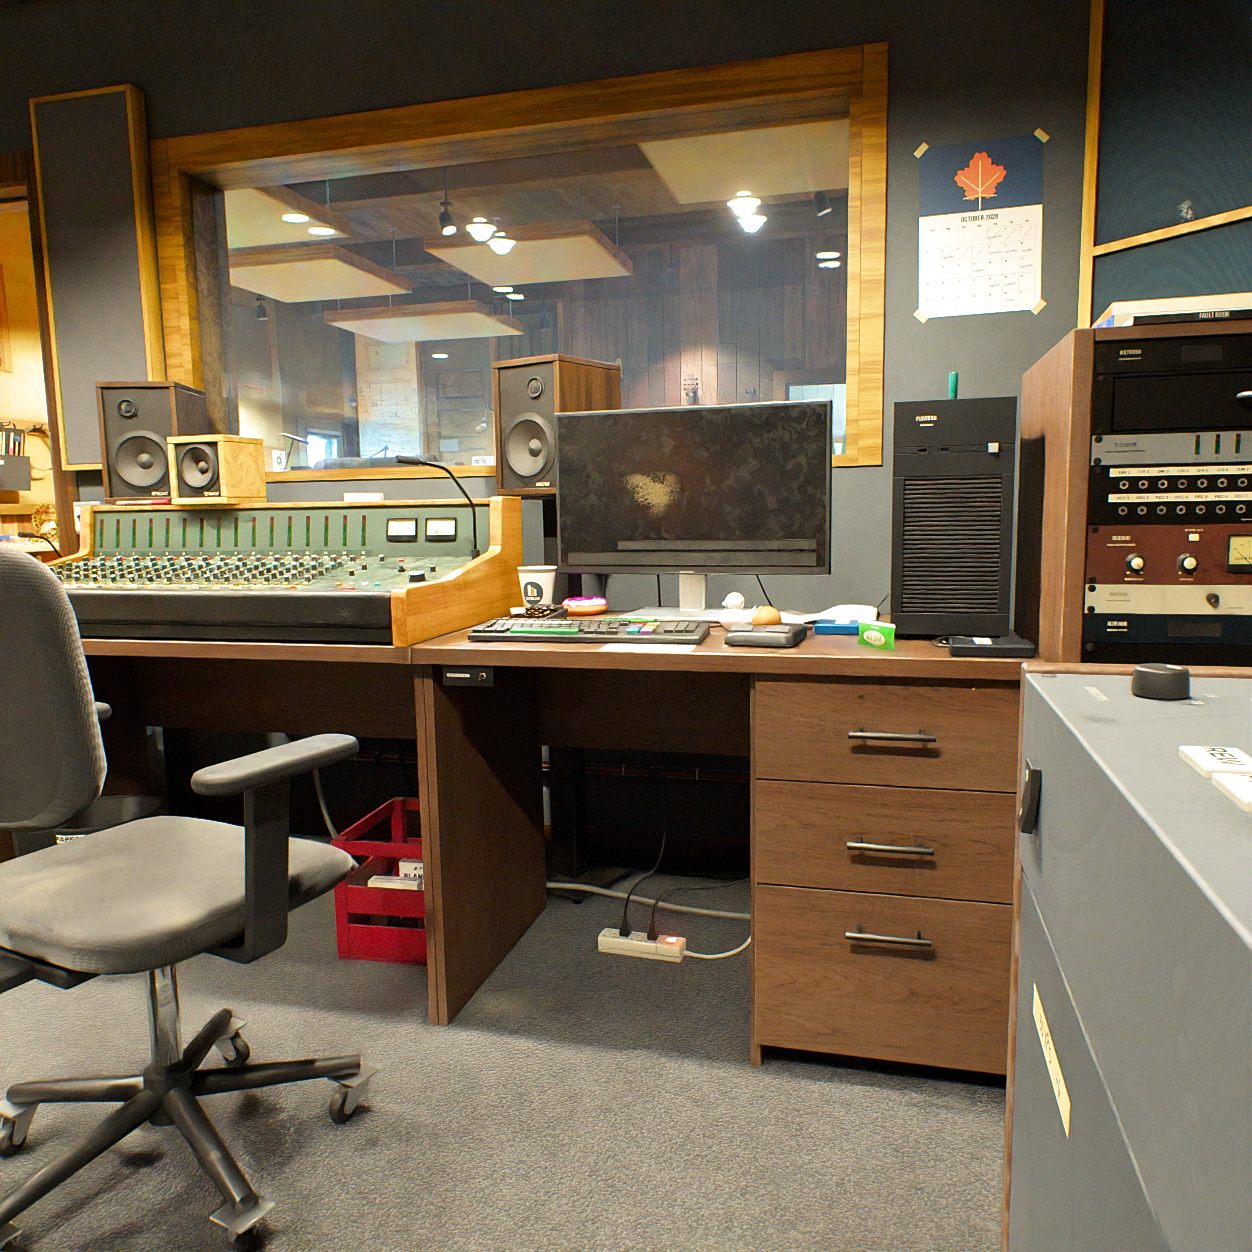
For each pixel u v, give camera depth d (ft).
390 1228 4.487
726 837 8.836
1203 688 1.781
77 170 9.497
